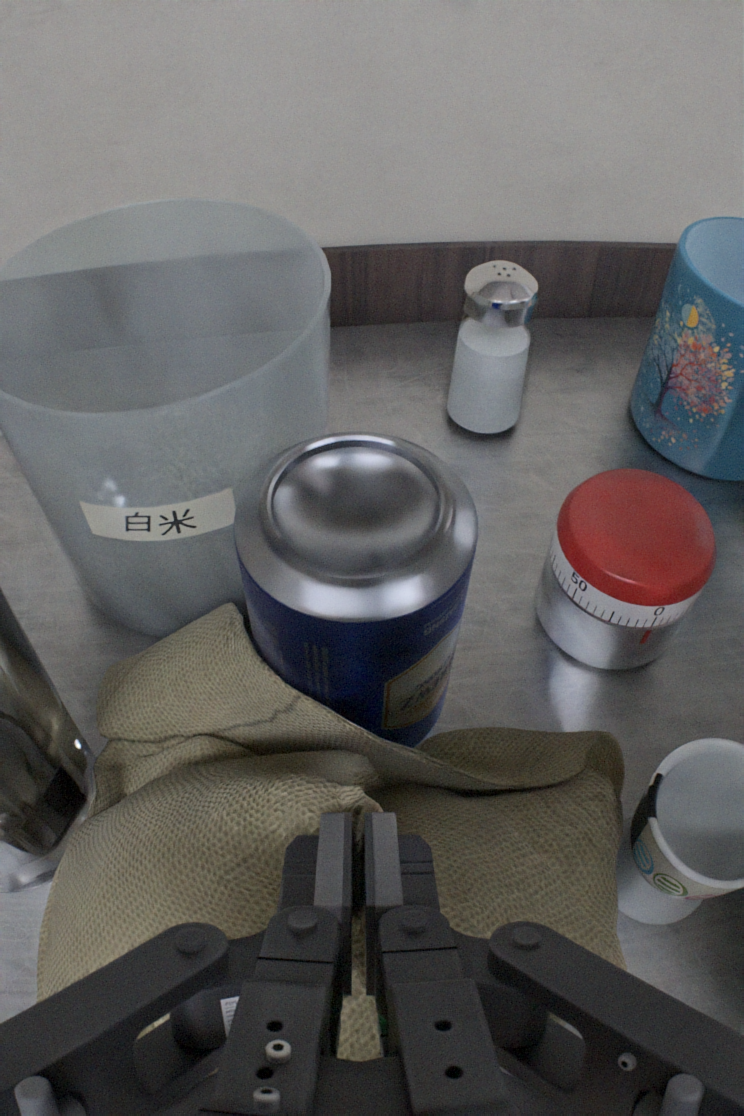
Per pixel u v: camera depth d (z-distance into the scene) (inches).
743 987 9.68
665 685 12.50
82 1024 4.08
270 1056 3.67
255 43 12.40
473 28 12.50
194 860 7.56
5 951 9.96
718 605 13.39
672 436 14.83
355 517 8.93
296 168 14.57
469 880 7.84
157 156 13.97
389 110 13.75
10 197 14.14
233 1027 3.92
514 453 15.40
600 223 16.14
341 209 15.43
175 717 11.26
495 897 7.75
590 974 4.55
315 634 8.25
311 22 12.19
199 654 10.79
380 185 15.06
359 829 6.55
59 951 8.46
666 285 13.77
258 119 13.63
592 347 17.34
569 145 14.58
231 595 12.38
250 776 8.01
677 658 12.79
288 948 4.89
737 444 14.15
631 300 17.63
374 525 8.85
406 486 8.92
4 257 15.22
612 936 8.10
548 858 8.71
